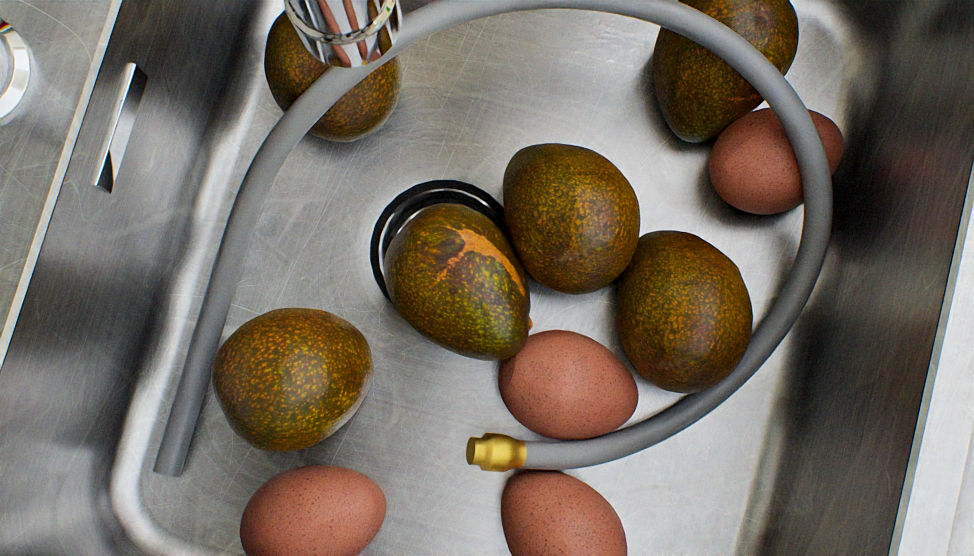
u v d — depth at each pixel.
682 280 0.566
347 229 0.638
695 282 0.564
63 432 0.538
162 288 0.618
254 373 0.537
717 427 0.627
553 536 0.560
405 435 0.623
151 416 0.619
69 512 0.558
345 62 0.258
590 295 0.636
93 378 0.558
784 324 0.611
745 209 0.610
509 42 0.654
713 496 0.622
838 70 0.656
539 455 0.576
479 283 0.568
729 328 0.560
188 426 0.609
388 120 0.647
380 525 0.578
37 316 0.476
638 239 0.593
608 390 0.579
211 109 0.626
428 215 0.591
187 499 0.616
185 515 0.615
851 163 0.639
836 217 0.637
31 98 0.468
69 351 0.520
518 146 0.646
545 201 0.566
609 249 0.565
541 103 0.650
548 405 0.571
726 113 0.601
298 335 0.548
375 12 0.240
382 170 0.643
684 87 0.595
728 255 0.640
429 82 0.650
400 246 0.587
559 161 0.578
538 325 0.633
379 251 0.640
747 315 0.572
